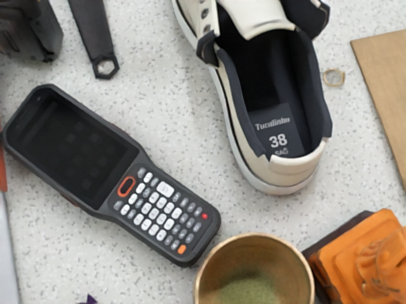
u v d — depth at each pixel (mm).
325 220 480
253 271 457
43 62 510
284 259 440
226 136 497
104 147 459
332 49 522
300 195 485
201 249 442
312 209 482
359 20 531
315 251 459
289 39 494
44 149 457
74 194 448
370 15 533
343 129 501
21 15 419
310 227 478
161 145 494
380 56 516
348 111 506
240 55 491
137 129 498
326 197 485
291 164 407
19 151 456
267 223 478
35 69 511
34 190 482
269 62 490
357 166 493
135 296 460
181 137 496
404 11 536
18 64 512
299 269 411
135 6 529
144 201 449
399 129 494
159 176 454
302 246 474
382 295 380
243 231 476
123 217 445
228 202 482
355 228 415
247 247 449
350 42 521
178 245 440
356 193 486
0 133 475
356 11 534
